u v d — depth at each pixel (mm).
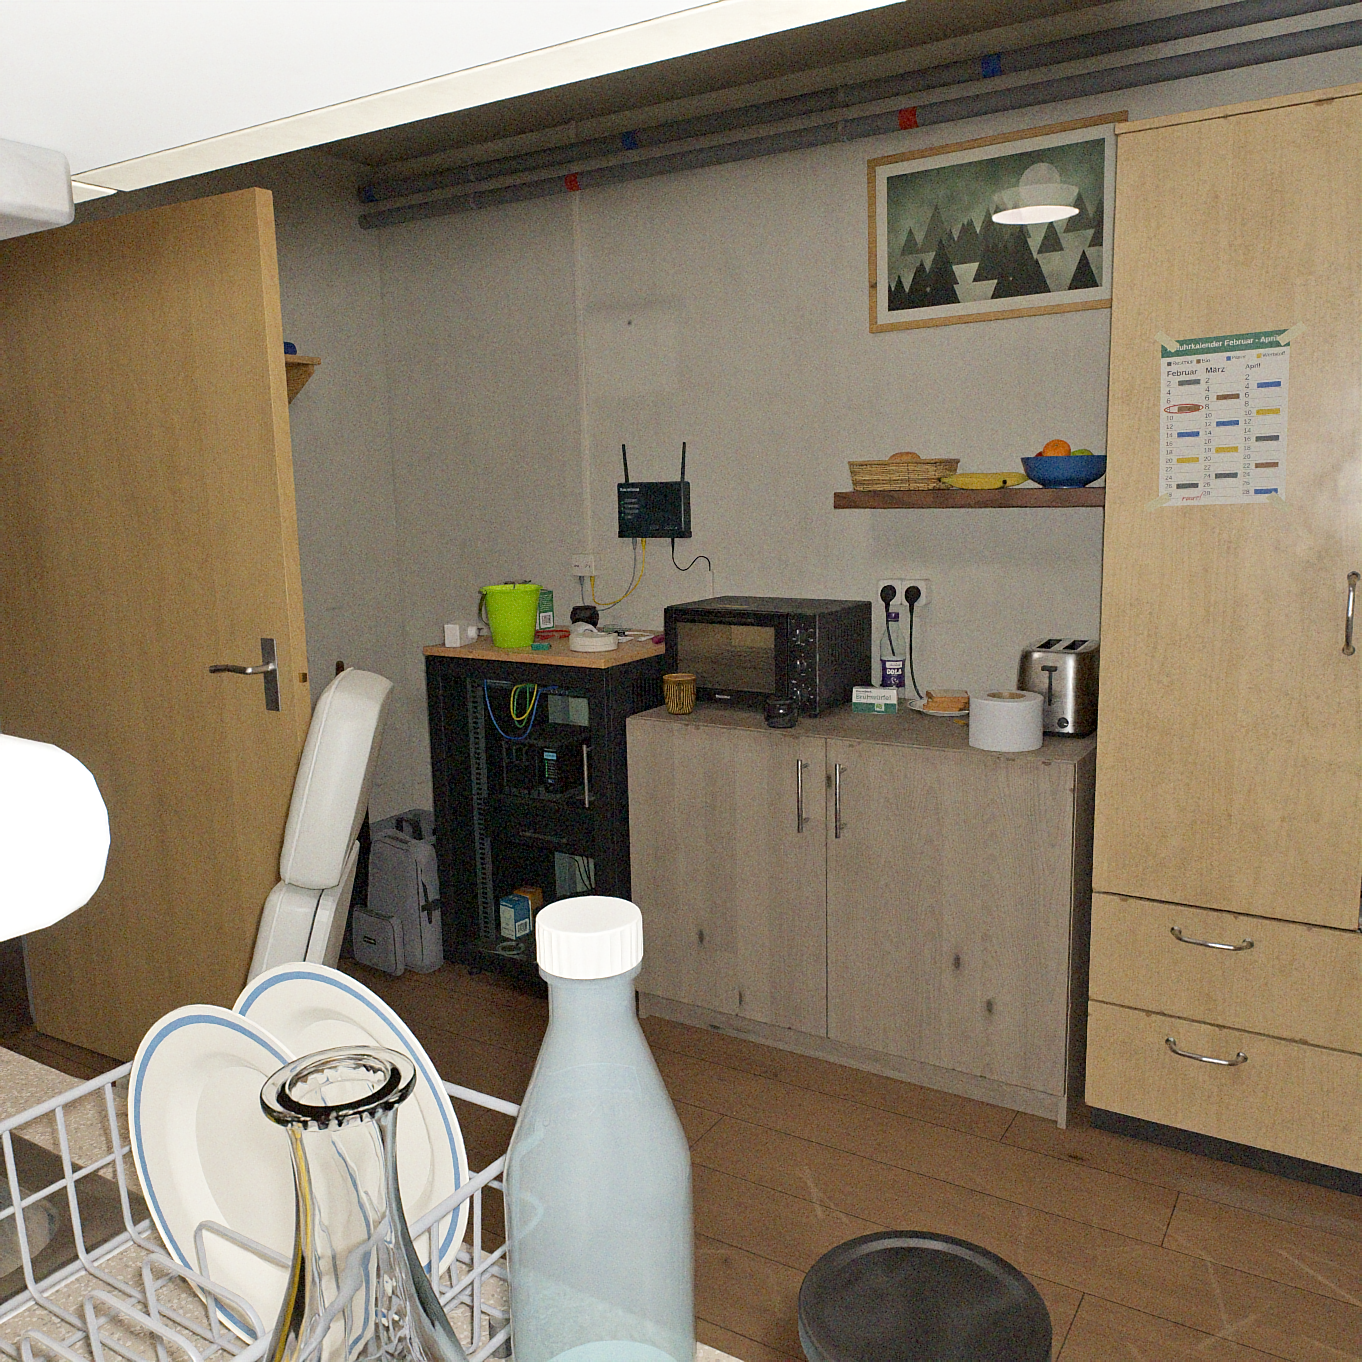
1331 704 2086
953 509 2960
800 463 3163
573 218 3409
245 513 2361
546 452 3604
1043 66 2647
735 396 3235
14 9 186
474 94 234
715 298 3223
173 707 2567
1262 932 2204
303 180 3566
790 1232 2171
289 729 2393
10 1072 960
